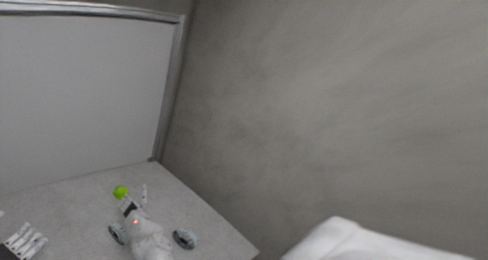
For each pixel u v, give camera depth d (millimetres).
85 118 853
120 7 523
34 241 405
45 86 677
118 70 734
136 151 1145
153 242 479
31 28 505
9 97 653
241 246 707
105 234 780
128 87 812
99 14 540
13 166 888
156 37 669
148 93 873
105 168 1151
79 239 760
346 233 109
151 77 811
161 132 1069
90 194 981
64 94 732
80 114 828
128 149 1107
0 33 482
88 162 1063
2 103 658
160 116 999
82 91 751
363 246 103
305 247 118
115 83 776
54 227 809
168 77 829
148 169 1163
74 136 903
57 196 970
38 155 901
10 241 397
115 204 921
